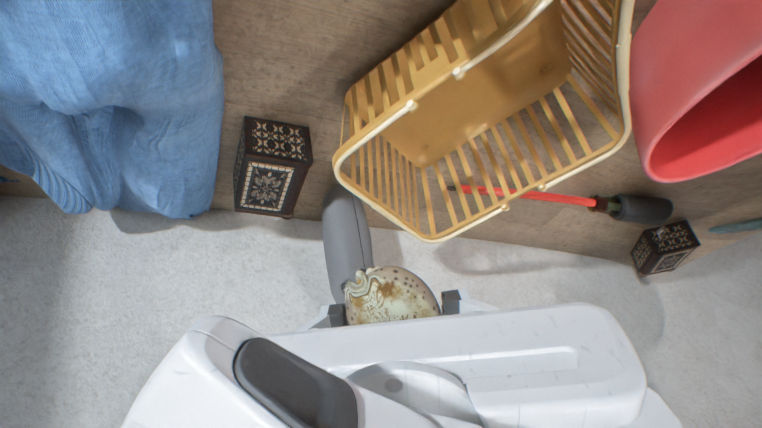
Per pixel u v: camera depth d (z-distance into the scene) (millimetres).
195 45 203
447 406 153
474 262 498
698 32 240
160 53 194
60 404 304
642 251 536
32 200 353
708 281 685
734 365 610
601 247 555
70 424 301
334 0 236
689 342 599
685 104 231
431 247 485
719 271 708
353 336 200
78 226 359
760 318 677
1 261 326
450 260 487
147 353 339
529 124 344
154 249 375
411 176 395
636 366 146
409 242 477
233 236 406
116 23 174
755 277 725
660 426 136
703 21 240
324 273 424
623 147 375
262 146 305
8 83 187
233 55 262
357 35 259
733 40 225
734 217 520
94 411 311
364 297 230
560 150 375
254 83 286
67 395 308
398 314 225
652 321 583
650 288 615
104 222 369
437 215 456
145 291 358
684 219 505
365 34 259
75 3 175
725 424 549
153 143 276
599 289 562
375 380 150
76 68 182
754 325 666
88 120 276
